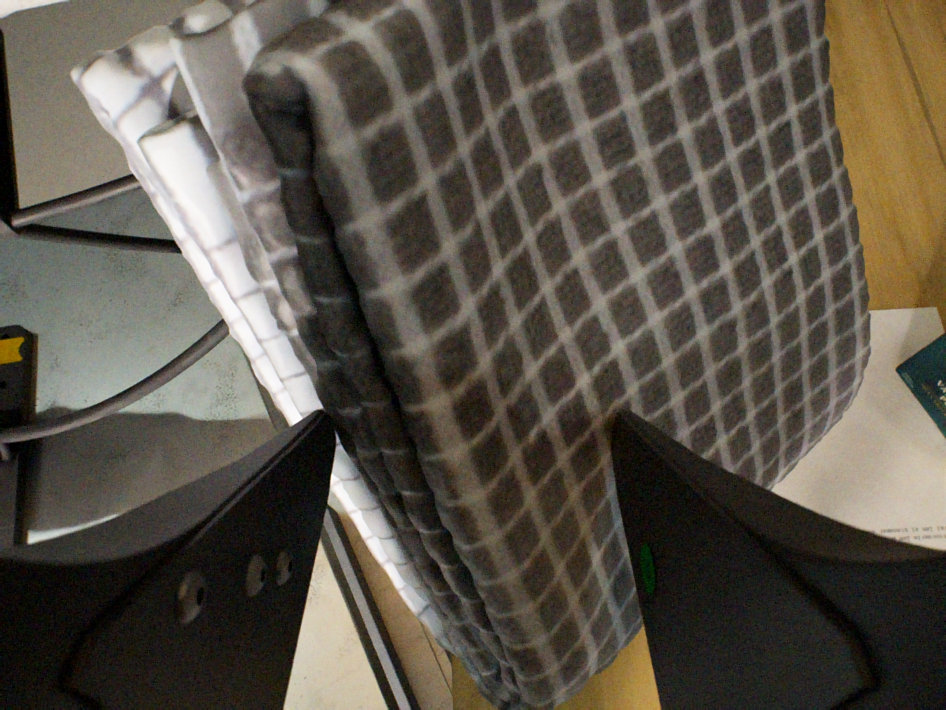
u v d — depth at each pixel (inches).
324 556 19.75
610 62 5.41
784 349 7.33
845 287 7.64
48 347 22.39
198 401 21.58
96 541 3.11
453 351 4.57
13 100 73.83
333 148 3.68
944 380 17.67
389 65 3.83
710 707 3.97
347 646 18.85
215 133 4.33
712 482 4.12
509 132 4.99
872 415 18.83
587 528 6.34
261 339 5.85
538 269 5.35
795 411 7.85
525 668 6.10
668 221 6.08
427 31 4.07
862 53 23.54
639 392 6.27
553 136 5.36
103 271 23.39
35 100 73.77
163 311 22.78
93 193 10.12
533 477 5.54
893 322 19.83
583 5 5.14
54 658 2.35
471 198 4.54
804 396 7.88
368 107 3.72
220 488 3.98
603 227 5.76
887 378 19.21
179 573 3.17
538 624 5.91
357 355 4.73
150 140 4.89
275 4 4.14
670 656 4.67
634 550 5.48
